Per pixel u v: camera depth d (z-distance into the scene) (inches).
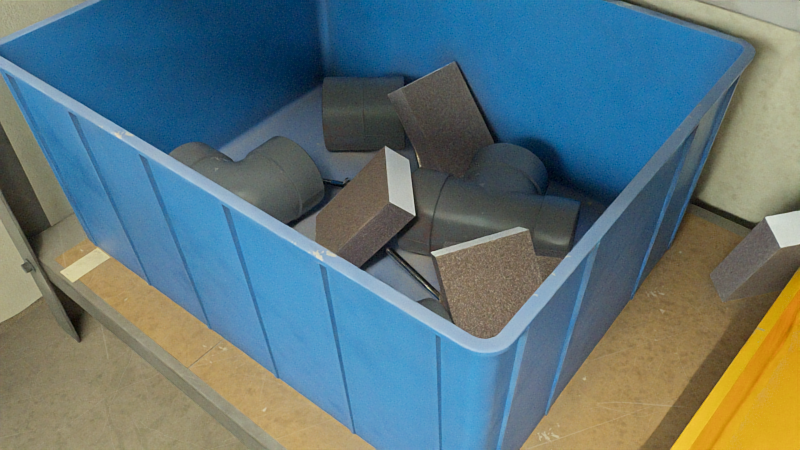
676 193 21.86
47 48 22.48
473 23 26.67
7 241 28.19
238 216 16.82
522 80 26.68
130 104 25.67
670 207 22.15
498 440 17.45
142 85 25.75
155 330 23.57
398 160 24.23
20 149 26.94
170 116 27.27
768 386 21.75
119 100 25.25
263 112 31.09
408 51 29.48
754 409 21.20
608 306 21.31
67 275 25.29
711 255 25.77
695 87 22.63
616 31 23.29
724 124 26.31
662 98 23.54
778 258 21.58
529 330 14.29
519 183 24.46
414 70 29.84
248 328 21.03
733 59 21.40
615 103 24.74
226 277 19.69
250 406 21.53
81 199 23.84
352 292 15.46
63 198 29.32
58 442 25.97
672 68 22.77
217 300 21.29
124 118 25.70
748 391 21.37
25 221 26.24
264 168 24.91
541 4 24.47
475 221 23.44
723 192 27.92
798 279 20.81
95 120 18.56
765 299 24.32
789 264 22.32
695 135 19.13
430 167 27.71
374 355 16.66
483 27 26.49
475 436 16.13
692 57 22.17
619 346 22.98
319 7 31.14
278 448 20.59
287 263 16.66
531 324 14.19
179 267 21.68
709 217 27.19
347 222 23.91
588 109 25.56
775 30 23.34
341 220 24.34
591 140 26.19
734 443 20.43
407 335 15.04
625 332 23.37
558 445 20.57
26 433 26.24
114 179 20.67
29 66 22.26
